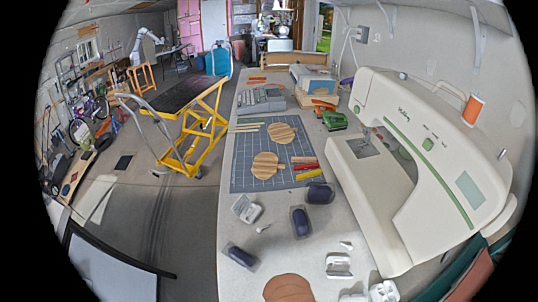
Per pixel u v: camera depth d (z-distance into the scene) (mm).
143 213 875
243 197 341
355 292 187
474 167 96
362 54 922
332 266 237
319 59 1166
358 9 834
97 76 2448
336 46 1238
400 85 225
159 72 4178
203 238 844
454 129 131
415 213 185
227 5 4630
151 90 2907
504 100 163
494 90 198
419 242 162
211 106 2239
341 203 360
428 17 389
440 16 330
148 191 1047
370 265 230
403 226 206
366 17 785
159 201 999
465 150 112
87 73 1925
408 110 206
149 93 2771
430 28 401
